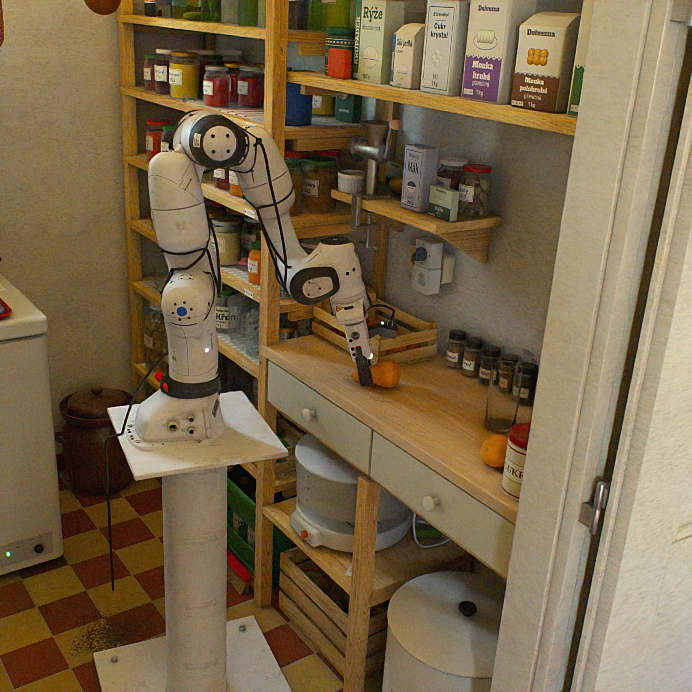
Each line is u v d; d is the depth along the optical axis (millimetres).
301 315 2350
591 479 1367
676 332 1212
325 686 2320
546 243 1940
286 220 1958
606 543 1355
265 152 1755
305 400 2163
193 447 1896
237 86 2601
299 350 2273
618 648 1435
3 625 2473
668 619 1526
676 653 1587
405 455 1853
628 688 1502
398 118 2288
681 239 1165
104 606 2573
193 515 1981
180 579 2051
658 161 1191
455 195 1938
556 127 1425
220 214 2666
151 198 1755
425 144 2218
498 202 2040
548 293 1961
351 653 2196
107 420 3014
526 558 1474
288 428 2793
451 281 2223
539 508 1427
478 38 1593
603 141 1199
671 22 1109
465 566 2341
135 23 2730
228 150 1687
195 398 1893
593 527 1359
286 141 2763
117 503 3098
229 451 1892
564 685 1556
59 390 3177
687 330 1224
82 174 2958
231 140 1686
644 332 1227
